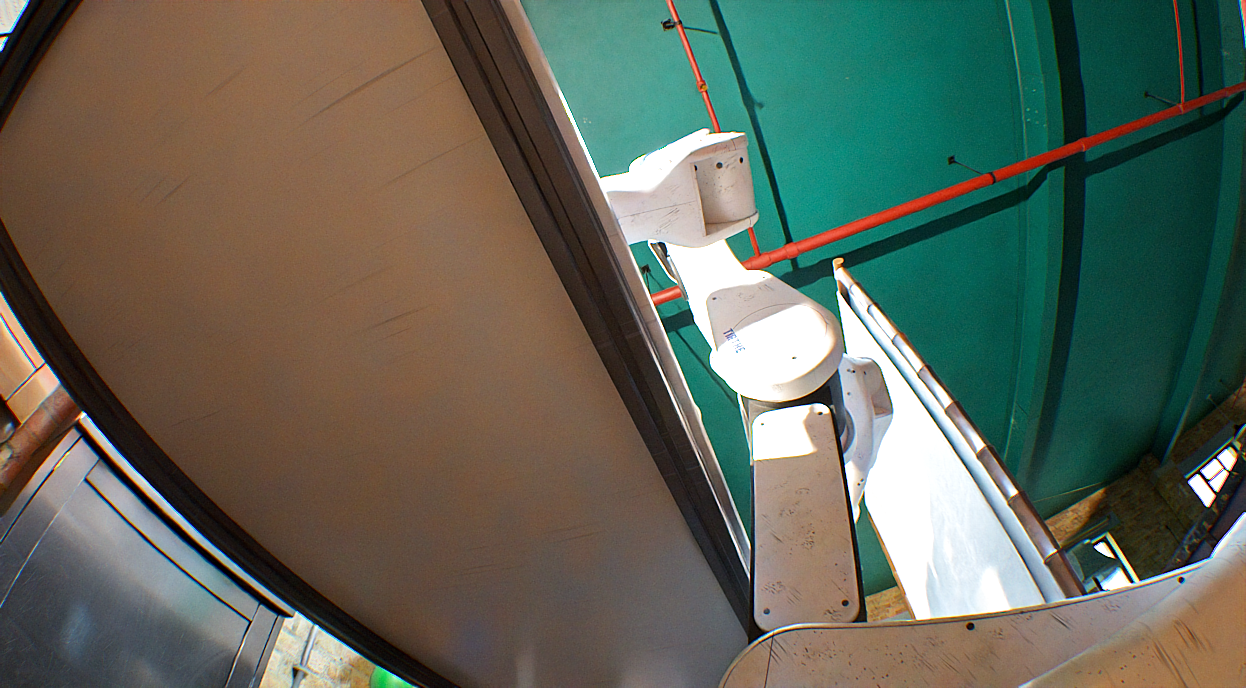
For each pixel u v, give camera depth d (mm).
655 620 717
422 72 327
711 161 618
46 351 414
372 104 337
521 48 318
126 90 309
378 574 656
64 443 584
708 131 819
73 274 399
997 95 2806
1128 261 3436
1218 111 2521
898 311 3709
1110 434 4708
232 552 590
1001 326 3797
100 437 648
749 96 2914
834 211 3294
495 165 364
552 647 772
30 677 324
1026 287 3562
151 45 293
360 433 504
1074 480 5136
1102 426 4607
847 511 438
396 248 397
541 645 768
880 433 876
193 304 421
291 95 329
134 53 294
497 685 891
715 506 505
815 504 457
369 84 329
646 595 672
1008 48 2615
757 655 326
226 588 805
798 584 397
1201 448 4518
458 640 768
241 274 406
